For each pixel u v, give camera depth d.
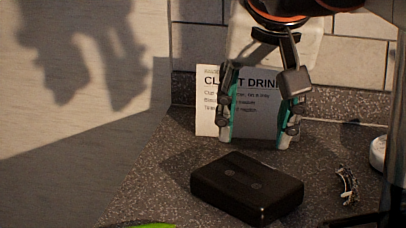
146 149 1.072
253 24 0.722
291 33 0.701
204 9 1.117
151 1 1.140
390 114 0.767
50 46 1.214
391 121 0.765
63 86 1.241
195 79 1.161
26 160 1.325
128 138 1.255
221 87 0.806
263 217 0.896
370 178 0.999
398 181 0.778
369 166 1.025
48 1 1.180
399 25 0.482
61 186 1.331
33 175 1.336
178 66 1.167
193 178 0.957
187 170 1.022
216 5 1.109
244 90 1.065
